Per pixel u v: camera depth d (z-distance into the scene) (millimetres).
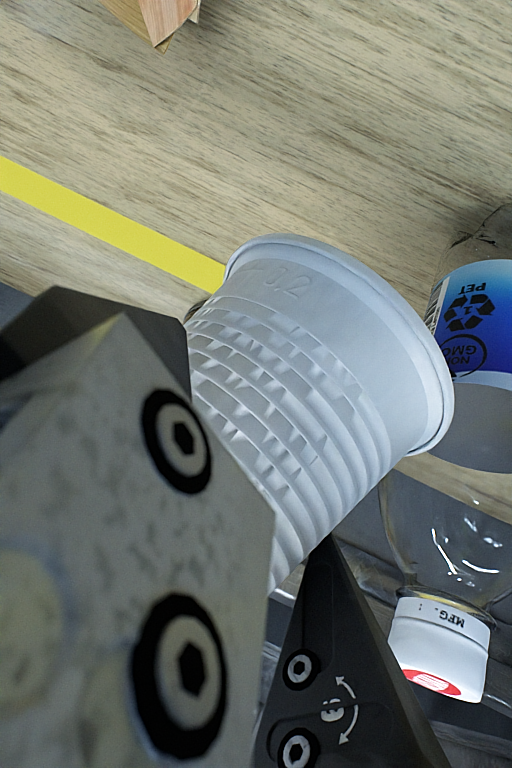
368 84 250
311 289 110
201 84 283
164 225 384
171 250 403
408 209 296
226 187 333
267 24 246
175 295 448
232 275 127
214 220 360
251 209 340
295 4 235
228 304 114
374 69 244
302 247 114
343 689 96
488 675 582
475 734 893
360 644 101
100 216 403
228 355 104
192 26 260
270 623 1049
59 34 292
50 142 361
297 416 99
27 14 290
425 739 91
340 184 300
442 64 232
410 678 188
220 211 352
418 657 171
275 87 269
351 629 104
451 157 263
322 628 109
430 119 252
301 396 100
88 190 385
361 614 106
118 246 424
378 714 90
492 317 223
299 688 100
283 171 307
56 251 464
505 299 227
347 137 275
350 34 236
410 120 256
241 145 304
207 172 329
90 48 292
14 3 288
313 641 108
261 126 289
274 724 98
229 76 273
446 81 236
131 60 288
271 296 110
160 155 333
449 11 216
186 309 459
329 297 108
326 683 98
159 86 294
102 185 375
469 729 908
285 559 102
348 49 241
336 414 102
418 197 287
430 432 124
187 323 121
